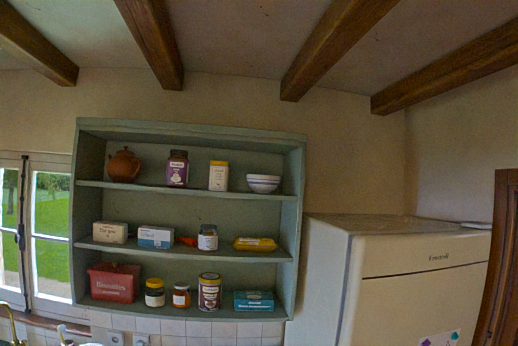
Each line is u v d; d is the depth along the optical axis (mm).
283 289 1084
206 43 942
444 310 686
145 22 617
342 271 702
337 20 605
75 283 818
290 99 1255
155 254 889
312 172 1305
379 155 1384
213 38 904
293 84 1060
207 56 1054
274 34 864
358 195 1349
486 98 864
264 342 1215
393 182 1395
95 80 1118
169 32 786
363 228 762
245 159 1226
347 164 1344
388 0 483
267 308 1002
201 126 916
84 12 673
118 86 1141
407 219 1055
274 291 1225
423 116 1269
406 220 1014
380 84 1204
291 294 965
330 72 1143
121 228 924
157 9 611
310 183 1301
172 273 1139
